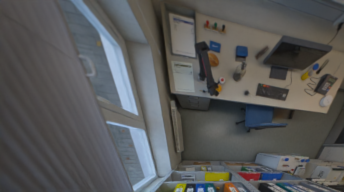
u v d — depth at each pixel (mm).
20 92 210
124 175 489
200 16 1002
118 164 459
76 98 303
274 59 1107
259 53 1180
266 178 1612
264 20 1024
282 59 1105
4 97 191
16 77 204
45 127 242
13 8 202
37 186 228
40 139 236
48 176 245
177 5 946
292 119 2295
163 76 1205
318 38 1164
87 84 335
